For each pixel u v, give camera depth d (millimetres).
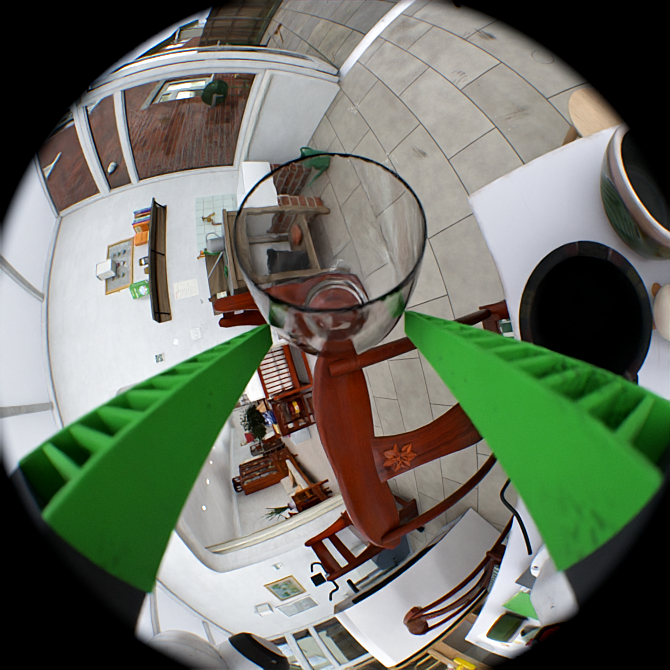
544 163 94
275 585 1318
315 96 996
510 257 166
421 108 639
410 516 1518
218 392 51
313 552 1614
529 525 162
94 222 955
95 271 931
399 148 873
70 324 864
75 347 889
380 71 638
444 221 855
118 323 1146
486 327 446
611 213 53
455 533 899
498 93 316
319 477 4612
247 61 517
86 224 899
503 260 174
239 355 67
